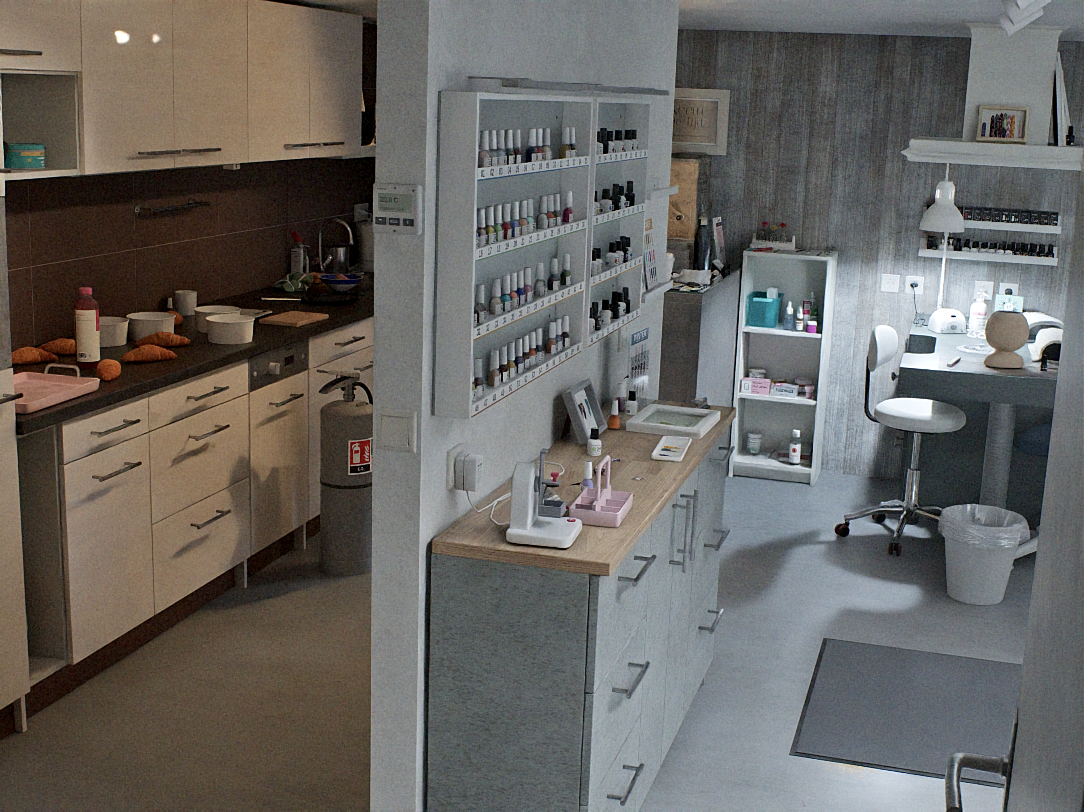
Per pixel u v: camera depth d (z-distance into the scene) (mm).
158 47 4425
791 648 4508
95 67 4117
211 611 4639
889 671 4333
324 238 6528
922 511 5609
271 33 5126
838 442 6656
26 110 4128
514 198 3033
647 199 4024
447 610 2745
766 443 6739
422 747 2829
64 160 4124
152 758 3607
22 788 3420
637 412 3897
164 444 4234
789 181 6476
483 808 2813
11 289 4387
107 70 4176
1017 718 1418
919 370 5048
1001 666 4399
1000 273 6285
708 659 4100
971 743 3851
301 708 3939
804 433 6675
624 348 4180
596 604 2652
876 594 5037
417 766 2811
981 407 5841
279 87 5228
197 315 4889
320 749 3697
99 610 3981
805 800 3517
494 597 2710
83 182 4694
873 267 6444
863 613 4842
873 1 4335
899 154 6308
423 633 2770
